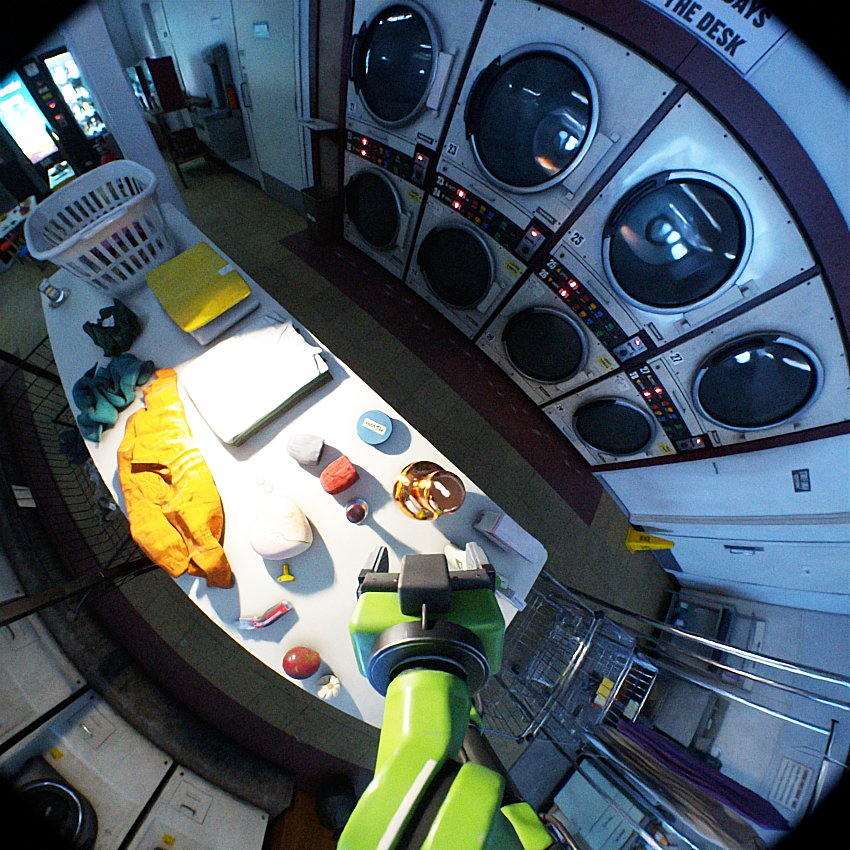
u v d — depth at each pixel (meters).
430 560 0.135
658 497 1.577
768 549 0.821
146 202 0.304
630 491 1.799
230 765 0.505
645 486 1.623
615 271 0.784
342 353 1.522
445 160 0.840
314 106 0.791
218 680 0.776
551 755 1.076
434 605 0.109
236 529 0.432
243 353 0.488
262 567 0.428
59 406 0.773
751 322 0.482
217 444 0.462
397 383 1.582
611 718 1.312
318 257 1.684
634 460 1.459
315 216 1.444
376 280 1.779
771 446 0.615
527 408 1.873
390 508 0.546
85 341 0.370
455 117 0.635
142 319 0.451
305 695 0.901
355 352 1.551
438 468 0.462
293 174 1.387
